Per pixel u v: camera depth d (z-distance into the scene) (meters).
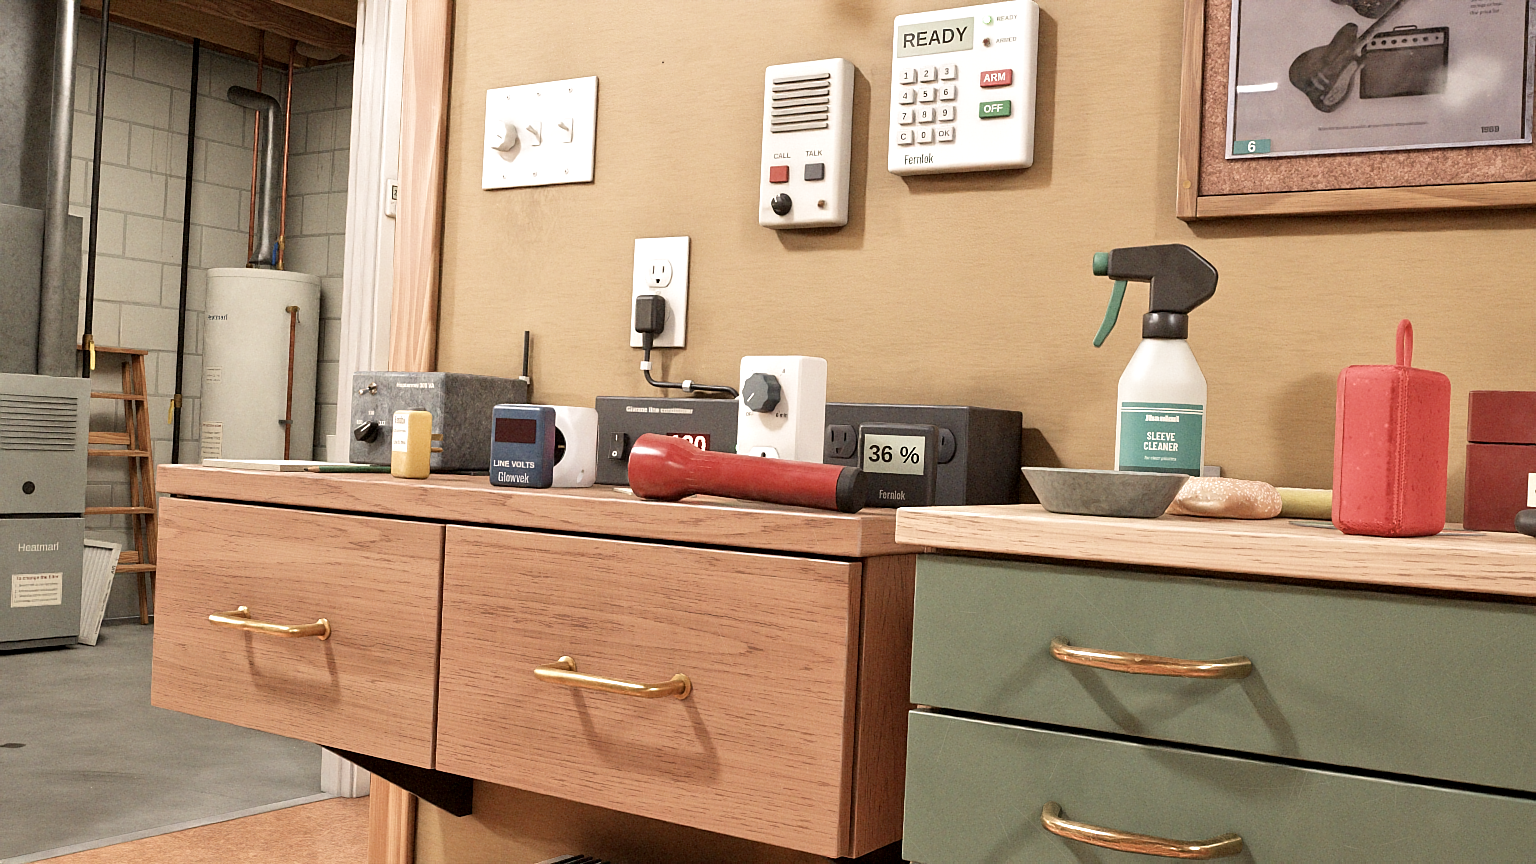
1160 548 0.867
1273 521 1.007
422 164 1.751
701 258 1.545
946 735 0.947
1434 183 1.148
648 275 1.573
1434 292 1.159
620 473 1.436
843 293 1.451
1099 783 0.891
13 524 5.429
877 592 1.055
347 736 1.293
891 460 1.191
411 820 1.741
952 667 0.946
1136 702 0.880
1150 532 0.870
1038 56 1.346
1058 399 1.328
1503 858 0.770
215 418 6.626
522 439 1.264
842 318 1.451
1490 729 0.775
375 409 1.587
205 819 3.346
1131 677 0.882
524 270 1.678
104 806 3.419
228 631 1.385
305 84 7.178
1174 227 1.274
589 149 1.624
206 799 3.535
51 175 5.540
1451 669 0.786
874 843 1.066
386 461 1.576
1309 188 1.200
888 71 1.430
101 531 6.525
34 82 5.737
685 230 1.557
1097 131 1.314
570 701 1.157
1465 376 1.145
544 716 1.171
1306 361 1.211
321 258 7.078
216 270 6.647
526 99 1.676
